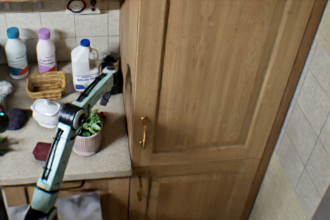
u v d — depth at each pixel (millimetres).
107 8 1777
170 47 1185
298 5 1141
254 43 1206
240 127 1420
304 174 1305
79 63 1656
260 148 1500
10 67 1765
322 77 1187
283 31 1190
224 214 1752
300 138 1324
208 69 1246
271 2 1127
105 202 1602
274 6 1136
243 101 1345
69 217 1414
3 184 1401
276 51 1233
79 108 1152
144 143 1340
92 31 1839
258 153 1516
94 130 1391
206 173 1566
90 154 1466
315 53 1221
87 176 1426
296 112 1345
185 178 1564
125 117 1649
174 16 1123
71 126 1135
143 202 1619
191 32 1157
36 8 1724
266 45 1218
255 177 1608
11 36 1683
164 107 1326
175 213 1693
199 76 1258
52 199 1103
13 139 1524
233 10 1128
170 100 1305
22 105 1670
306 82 1277
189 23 1138
